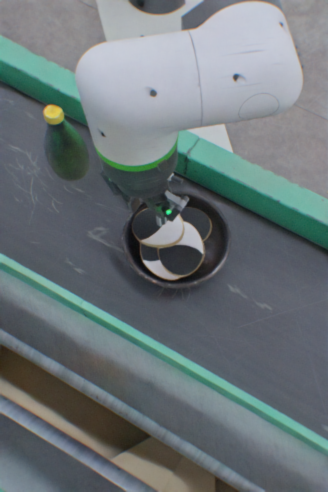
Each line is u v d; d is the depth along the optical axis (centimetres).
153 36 59.0
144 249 92.8
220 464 92.8
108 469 93.7
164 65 56.6
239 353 92.1
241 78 57.5
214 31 58.2
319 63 213.0
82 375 97.8
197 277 93.6
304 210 92.6
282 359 91.9
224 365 91.4
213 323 93.7
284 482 89.3
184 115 59.0
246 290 95.7
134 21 132.7
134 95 56.9
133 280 95.9
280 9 61.2
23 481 87.1
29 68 101.4
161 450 107.0
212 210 95.9
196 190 101.8
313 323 94.0
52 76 100.9
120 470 94.6
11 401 99.6
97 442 114.7
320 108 206.6
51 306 96.0
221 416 90.1
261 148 201.0
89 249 97.7
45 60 102.0
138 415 96.0
